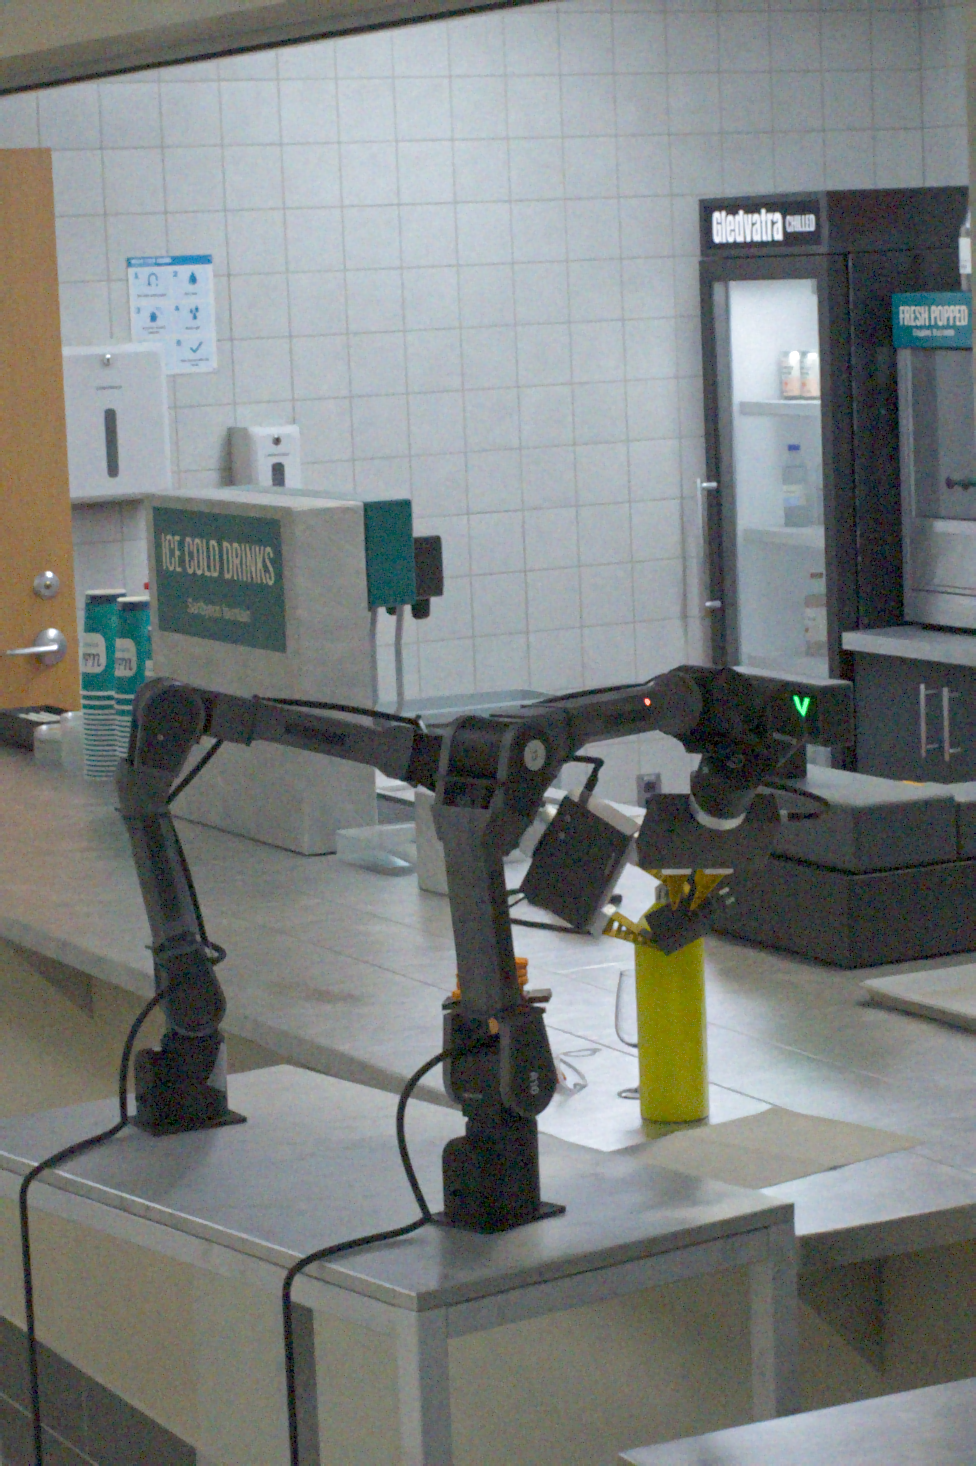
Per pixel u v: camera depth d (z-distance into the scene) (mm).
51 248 8303
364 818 5531
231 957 4716
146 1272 5449
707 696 3367
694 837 3484
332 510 5460
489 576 9165
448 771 3212
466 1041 3224
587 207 9193
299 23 5000
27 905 5170
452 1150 3207
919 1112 3721
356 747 3623
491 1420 4450
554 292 9174
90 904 5157
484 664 9181
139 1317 5493
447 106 8992
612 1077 3939
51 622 8387
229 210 8759
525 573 9211
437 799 3213
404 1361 3032
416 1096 3962
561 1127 3722
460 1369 4514
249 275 8798
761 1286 3252
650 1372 4078
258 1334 5083
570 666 9293
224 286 8770
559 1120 3753
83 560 8673
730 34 9333
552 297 9172
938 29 9514
